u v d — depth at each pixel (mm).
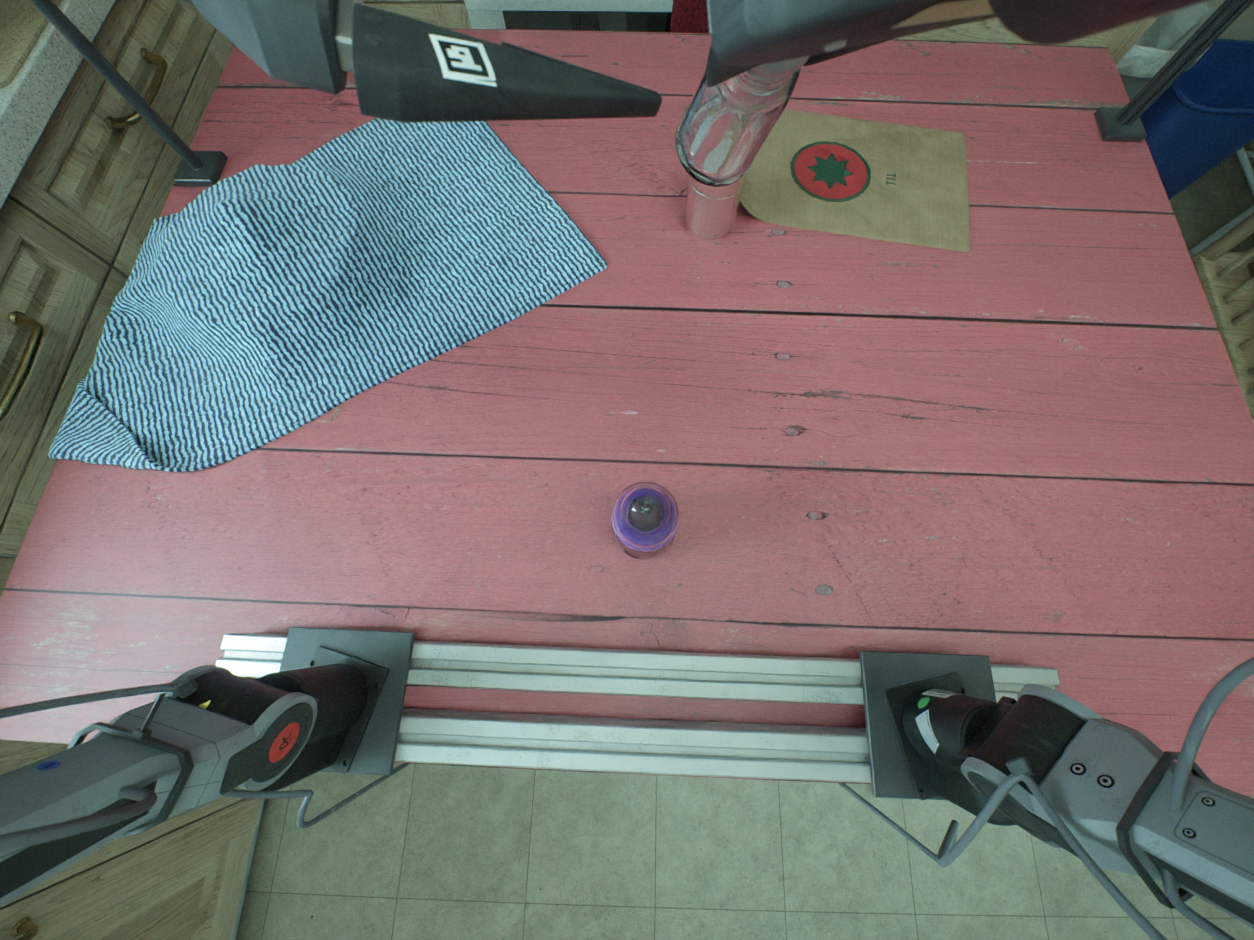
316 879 1105
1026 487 560
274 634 500
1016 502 555
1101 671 500
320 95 758
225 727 299
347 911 1087
